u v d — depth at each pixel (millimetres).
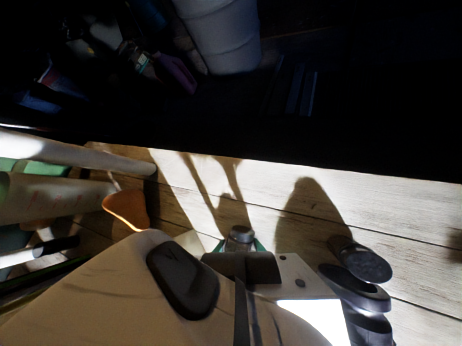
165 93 1643
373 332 114
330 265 176
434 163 774
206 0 825
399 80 949
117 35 1451
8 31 3209
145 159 333
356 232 184
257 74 1326
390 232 174
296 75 1133
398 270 163
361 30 1140
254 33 1082
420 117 850
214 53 1146
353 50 1109
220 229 236
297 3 1435
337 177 208
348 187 201
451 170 746
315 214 202
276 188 228
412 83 921
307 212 206
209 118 1336
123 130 1666
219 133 1251
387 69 990
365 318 121
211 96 1414
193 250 210
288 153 1022
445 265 154
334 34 1210
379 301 120
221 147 1202
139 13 1927
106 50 1410
